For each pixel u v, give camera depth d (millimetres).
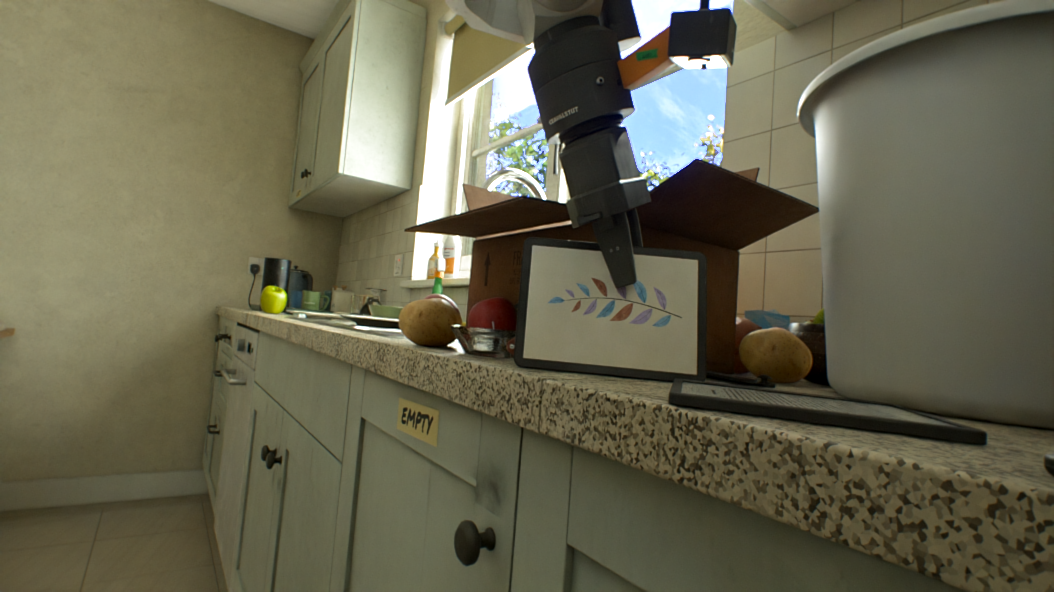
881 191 449
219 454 2305
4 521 2312
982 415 397
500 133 14711
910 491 208
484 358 583
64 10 2544
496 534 476
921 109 424
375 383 773
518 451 461
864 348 462
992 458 234
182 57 2810
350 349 821
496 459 488
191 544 2256
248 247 2977
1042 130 380
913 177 428
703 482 284
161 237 2751
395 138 2343
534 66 484
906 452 228
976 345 396
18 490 2428
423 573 603
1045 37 380
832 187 507
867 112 463
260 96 3019
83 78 2581
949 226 409
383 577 696
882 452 222
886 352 443
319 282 3190
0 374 2408
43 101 2498
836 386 506
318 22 2995
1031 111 383
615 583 365
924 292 420
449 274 2015
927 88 421
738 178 564
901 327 433
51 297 2508
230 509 1812
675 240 673
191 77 2832
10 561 1987
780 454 251
